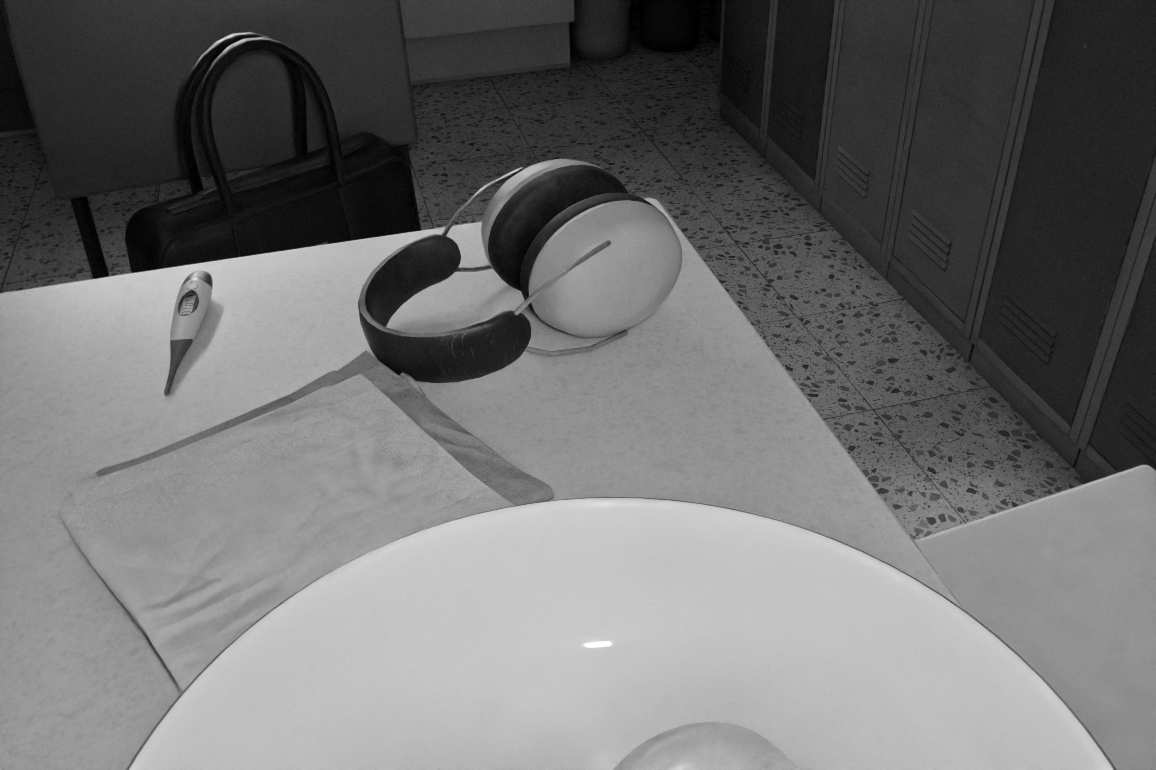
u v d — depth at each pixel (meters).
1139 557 0.863
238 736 0.339
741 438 0.573
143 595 0.464
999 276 1.735
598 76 3.078
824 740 0.370
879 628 0.367
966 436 1.721
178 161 1.160
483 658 0.393
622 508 0.393
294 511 0.515
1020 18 1.568
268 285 0.714
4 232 2.378
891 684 0.364
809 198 2.392
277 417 0.578
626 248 0.607
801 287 2.106
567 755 0.384
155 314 0.688
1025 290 1.674
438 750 0.376
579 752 0.385
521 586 0.398
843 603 0.374
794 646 0.385
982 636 0.339
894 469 1.659
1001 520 0.902
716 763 0.317
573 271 0.603
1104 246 1.482
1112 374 1.511
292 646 0.357
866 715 0.367
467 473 0.534
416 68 3.033
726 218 2.348
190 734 0.324
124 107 1.119
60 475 0.559
